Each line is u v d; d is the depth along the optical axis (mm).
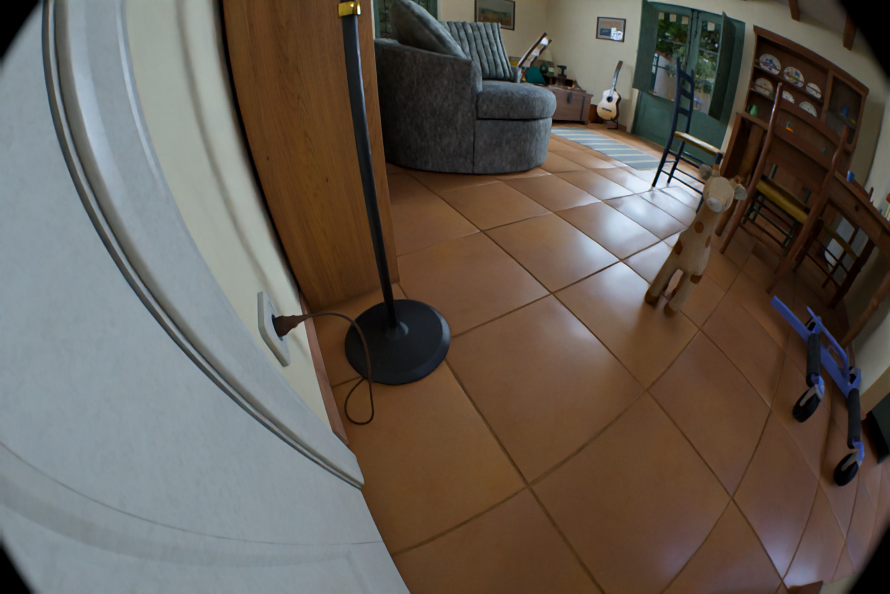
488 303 830
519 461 517
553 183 1485
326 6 333
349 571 218
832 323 644
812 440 333
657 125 2807
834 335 584
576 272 926
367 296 860
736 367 606
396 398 627
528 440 548
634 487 442
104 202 70
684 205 1444
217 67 277
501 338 741
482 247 1027
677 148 2700
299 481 231
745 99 1477
